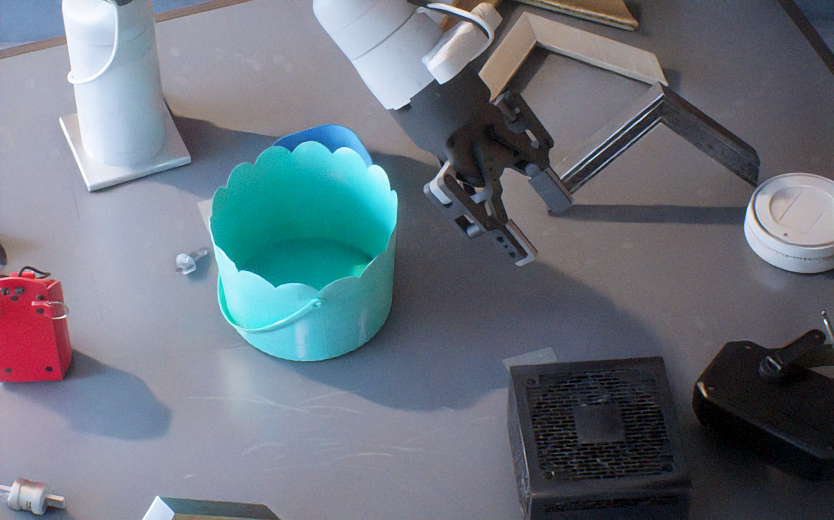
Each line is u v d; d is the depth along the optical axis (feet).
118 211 7.336
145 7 7.041
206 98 7.719
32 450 6.616
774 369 6.399
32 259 7.198
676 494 6.045
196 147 7.540
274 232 7.139
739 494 6.339
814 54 7.692
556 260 7.052
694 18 7.870
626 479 6.057
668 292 6.923
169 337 6.913
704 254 7.032
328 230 7.147
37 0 12.089
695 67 7.681
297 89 7.724
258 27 7.982
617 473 6.072
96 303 7.038
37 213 7.353
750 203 7.028
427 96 5.499
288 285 6.501
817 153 7.334
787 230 6.926
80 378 6.812
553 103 7.591
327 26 5.534
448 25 7.796
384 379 6.734
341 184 7.004
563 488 6.048
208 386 6.757
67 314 6.540
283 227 7.141
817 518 6.261
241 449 6.570
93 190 7.405
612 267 7.015
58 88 7.805
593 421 6.209
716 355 6.509
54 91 7.795
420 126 5.541
